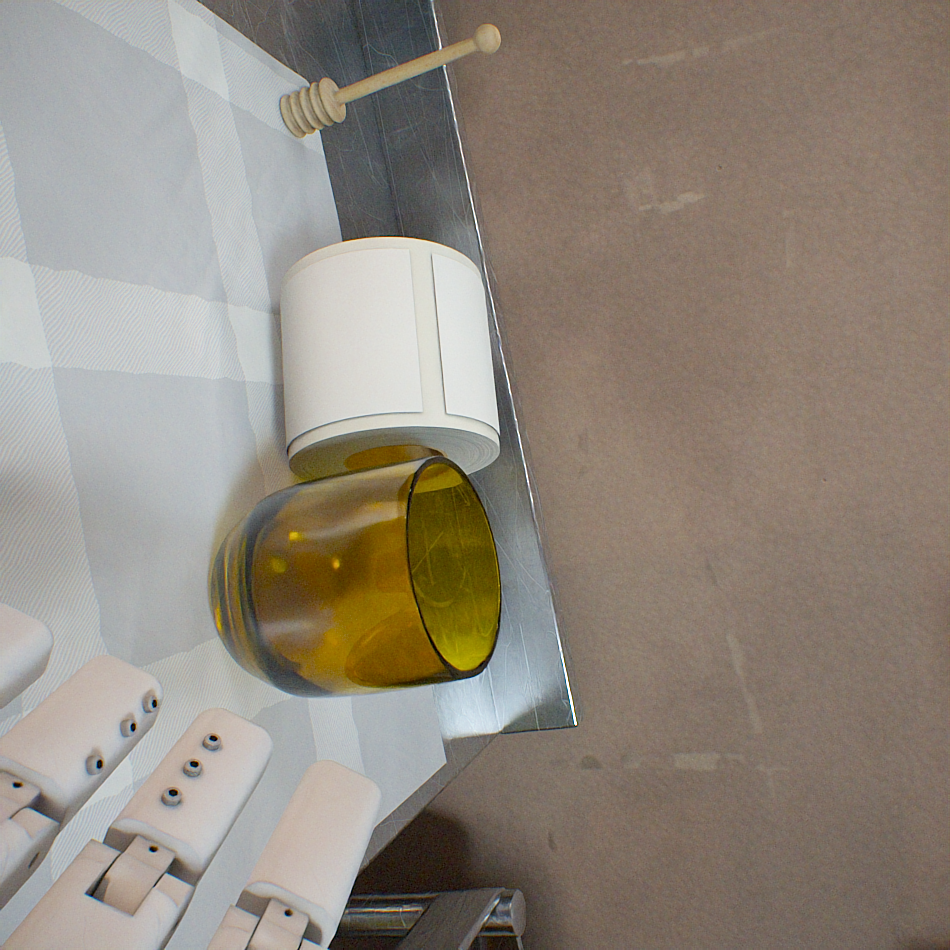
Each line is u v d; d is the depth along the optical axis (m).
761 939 0.509
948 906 0.473
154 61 0.330
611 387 0.519
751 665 0.501
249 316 0.356
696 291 0.498
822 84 0.468
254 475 0.338
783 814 0.500
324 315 0.330
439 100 0.505
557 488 0.535
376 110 0.519
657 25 0.496
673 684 0.518
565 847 0.548
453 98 0.505
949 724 0.467
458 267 0.347
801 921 0.501
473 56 0.535
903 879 0.480
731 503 0.499
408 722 0.416
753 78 0.480
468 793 0.569
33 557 0.239
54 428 0.253
